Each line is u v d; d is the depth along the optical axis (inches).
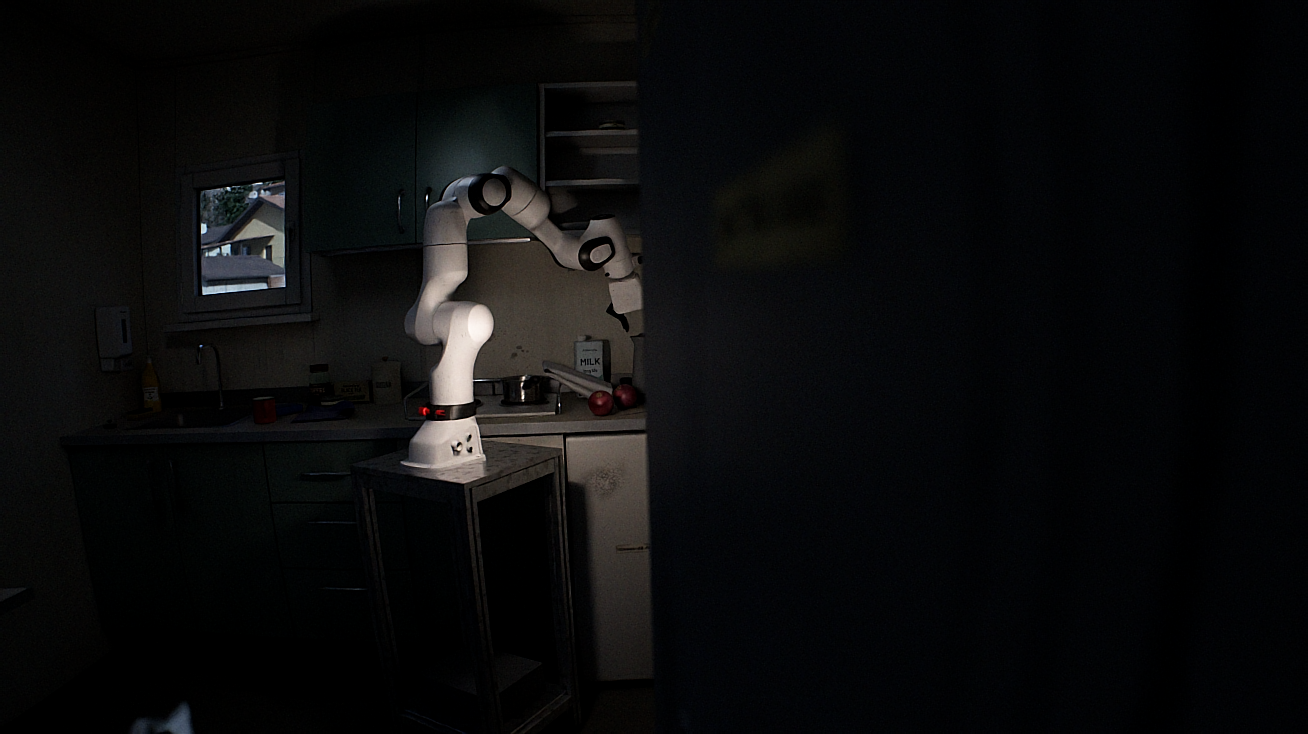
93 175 86.11
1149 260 2.48
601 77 103.39
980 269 3.94
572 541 87.57
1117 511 2.74
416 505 86.62
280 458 83.99
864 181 5.54
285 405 94.47
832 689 6.65
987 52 3.49
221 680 85.97
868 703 5.70
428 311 70.66
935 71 4.14
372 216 91.98
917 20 4.26
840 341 6.36
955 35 3.81
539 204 75.82
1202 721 2.19
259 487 84.16
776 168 7.81
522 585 89.36
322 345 104.59
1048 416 3.30
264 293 101.33
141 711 76.84
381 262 103.90
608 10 99.38
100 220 87.85
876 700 5.52
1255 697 2.00
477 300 106.25
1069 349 3.12
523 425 85.64
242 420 89.74
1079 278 3.06
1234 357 2.07
